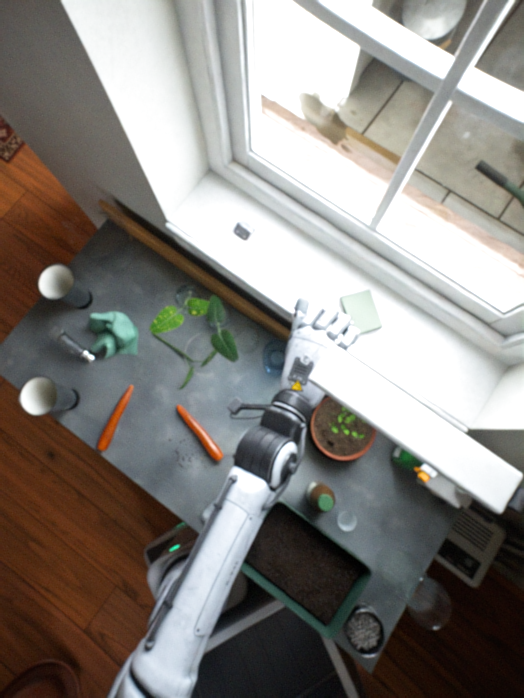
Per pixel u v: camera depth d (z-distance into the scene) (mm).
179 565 1117
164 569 1158
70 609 1763
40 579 1785
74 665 1730
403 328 909
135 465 1040
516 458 847
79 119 762
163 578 1153
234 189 974
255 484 573
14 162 2159
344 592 926
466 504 1016
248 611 1171
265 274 934
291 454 595
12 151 2163
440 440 554
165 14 611
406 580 988
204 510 997
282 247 946
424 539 1005
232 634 1128
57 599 1770
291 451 599
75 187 1304
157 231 1117
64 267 990
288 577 928
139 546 1807
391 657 1727
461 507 1019
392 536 1007
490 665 1729
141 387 1077
